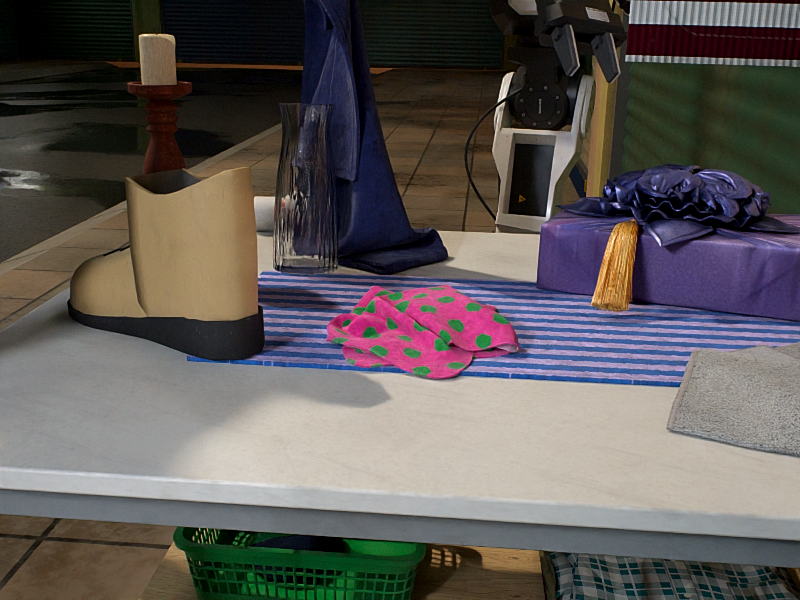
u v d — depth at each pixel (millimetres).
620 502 611
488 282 1098
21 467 643
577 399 775
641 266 1017
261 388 786
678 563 1264
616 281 973
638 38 593
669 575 1233
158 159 1058
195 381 798
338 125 1143
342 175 1150
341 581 1325
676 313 995
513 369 827
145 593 1296
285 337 898
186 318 834
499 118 1754
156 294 856
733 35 583
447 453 675
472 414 742
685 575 1233
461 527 648
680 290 1006
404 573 1213
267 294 1035
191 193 789
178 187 894
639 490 627
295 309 984
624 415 746
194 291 818
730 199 1010
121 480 636
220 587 1250
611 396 783
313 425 717
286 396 770
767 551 631
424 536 653
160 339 868
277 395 772
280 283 1078
